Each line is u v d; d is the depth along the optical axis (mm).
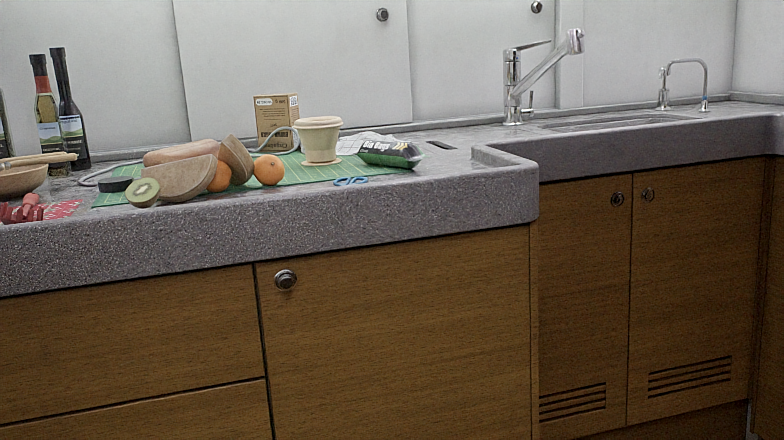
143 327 1070
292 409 1173
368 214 1116
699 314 1749
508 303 1246
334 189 1097
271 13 1779
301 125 1455
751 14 2119
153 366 1088
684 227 1674
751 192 1708
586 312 1650
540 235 1566
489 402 1282
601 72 2089
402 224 1137
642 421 1776
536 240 1232
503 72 1918
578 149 1527
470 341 1241
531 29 2013
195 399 1120
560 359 1660
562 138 1509
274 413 1165
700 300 1740
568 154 1522
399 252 1163
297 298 1130
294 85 1837
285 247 1089
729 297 1764
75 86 1709
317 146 1470
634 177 1602
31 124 1700
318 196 1086
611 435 1797
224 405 1136
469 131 1876
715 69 2201
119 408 1088
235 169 1273
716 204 1686
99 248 1010
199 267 1058
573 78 2056
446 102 1991
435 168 1380
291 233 1087
